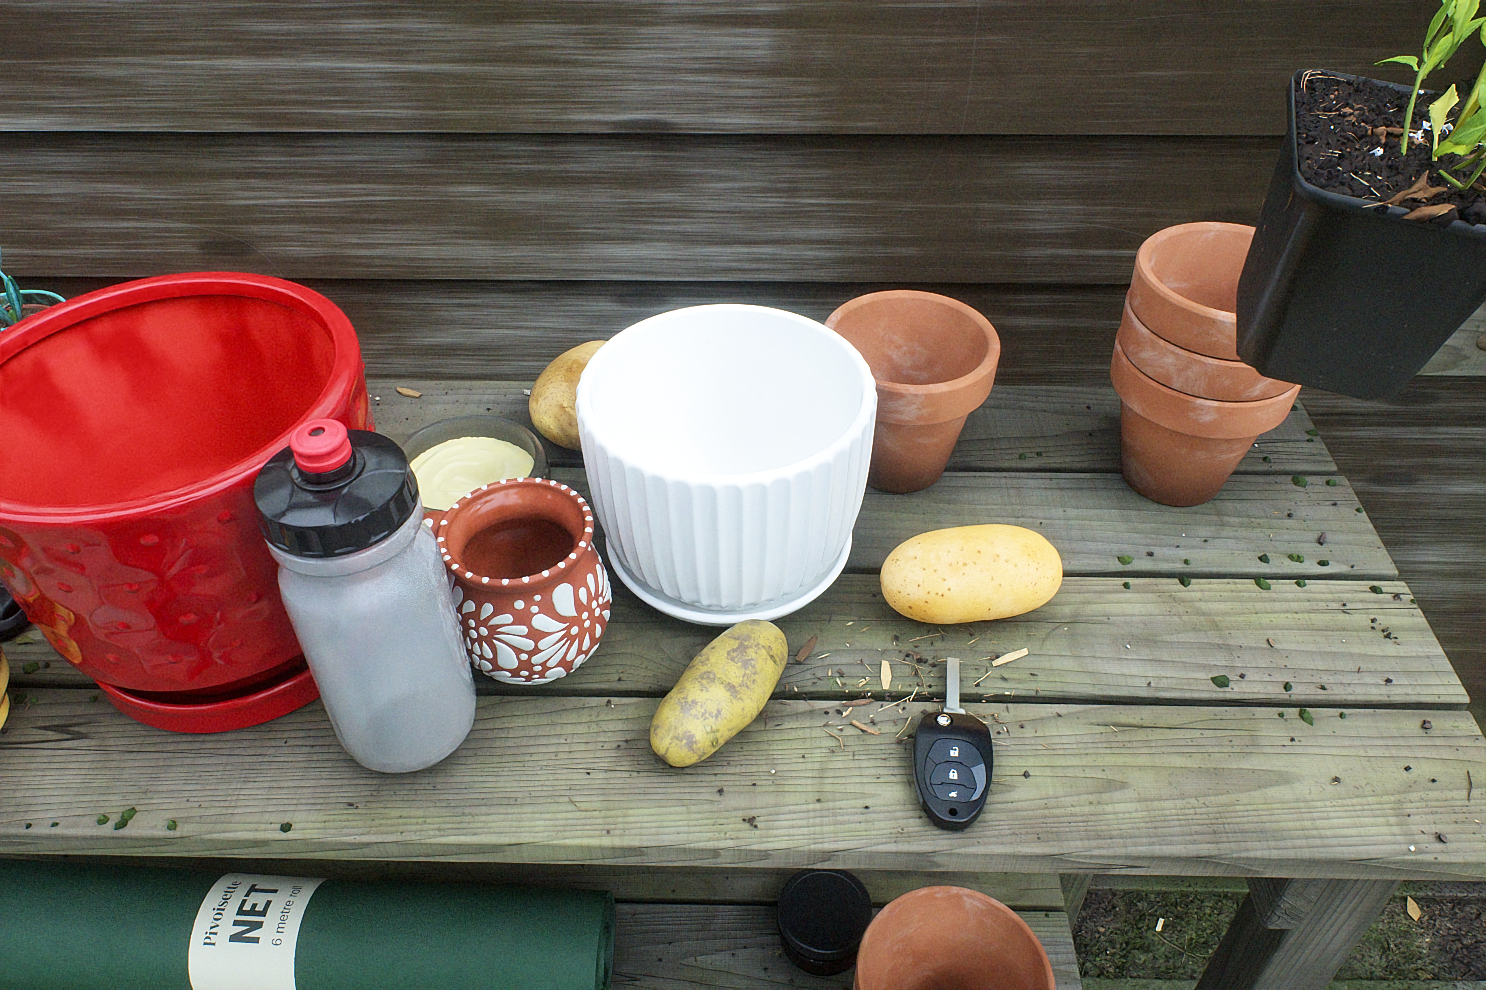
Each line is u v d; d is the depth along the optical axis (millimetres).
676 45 741
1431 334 429
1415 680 638
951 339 748
